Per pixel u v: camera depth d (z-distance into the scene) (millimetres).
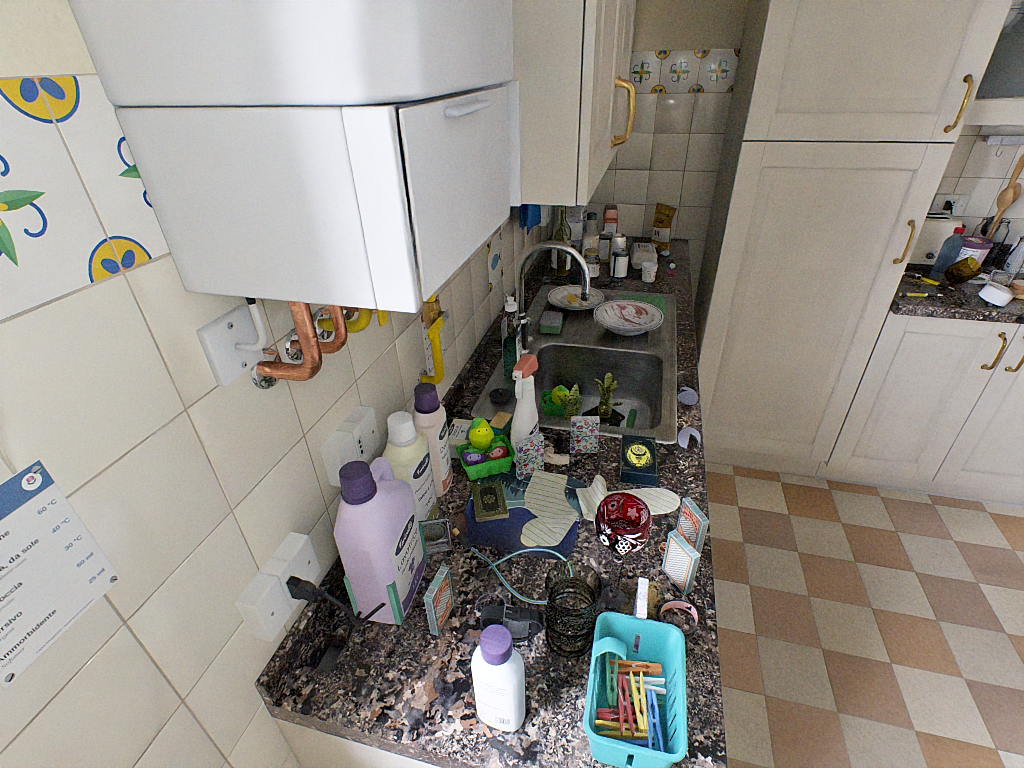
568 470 1109
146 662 529
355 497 692
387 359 964
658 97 2154
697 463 1118
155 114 425
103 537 469
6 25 360
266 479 675
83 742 474
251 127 410
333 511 844
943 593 1843
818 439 2168
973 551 1991
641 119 2212
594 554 923
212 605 608
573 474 1098
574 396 1333
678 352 1528
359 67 372
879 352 1915
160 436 515
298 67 376
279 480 701
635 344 1571
